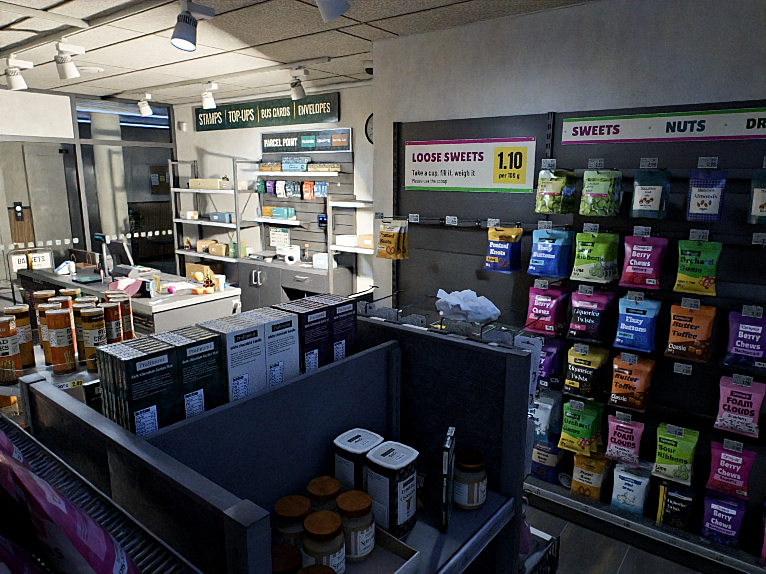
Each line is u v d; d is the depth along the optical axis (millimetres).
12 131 5410
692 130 2449
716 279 2491
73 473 729
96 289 4114
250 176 6061
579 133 2750
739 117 2336
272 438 975
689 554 2491
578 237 2549
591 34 2691
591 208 2437
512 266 2857
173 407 872
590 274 2484
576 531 2758
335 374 1088
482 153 3091
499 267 2828
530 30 2869
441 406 1206
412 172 3400
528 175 2947
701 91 2450
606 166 2703
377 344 1298
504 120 2987
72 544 436
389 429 1254
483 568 1203
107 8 2792
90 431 774
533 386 1204
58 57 3267
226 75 4622
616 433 2577
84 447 798
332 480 996
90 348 1951
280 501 932
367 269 5235
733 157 2377
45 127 5640
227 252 6081
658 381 2716
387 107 3500
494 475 1146
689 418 2619
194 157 6638
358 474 1021
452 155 3210
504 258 2804
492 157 3058
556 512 2869
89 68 4337
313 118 5291
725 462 2312
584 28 2706
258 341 992
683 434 2415
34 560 471
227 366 947
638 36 2567
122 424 838
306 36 3365
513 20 2915
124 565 499
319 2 2014
